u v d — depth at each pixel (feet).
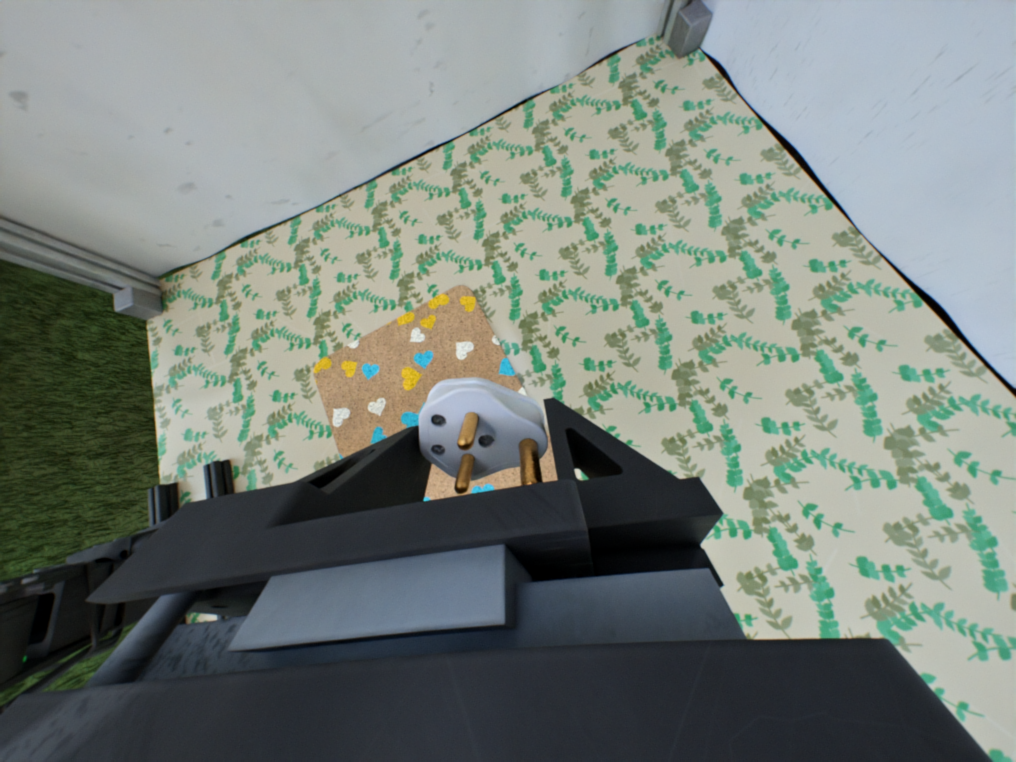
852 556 0.939
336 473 0.238
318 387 1.355
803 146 1.221
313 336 1.435
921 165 0.951
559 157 1.428
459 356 1.277
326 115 1.286
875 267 1.103
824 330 1.084
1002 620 0.864
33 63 0.949
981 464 0.940
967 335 1.012
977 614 0.873
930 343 1.027
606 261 1.276
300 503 0.164
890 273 1.091
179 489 1.368
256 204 1.506
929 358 1.018
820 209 1.178
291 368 1.416
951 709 0.843
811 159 1.210
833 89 1.080
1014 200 0.833
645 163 1.346
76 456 4.892
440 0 1.115
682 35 1.368
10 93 0.982
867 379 1.031
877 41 0.952
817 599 0.930
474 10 1.173
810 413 1.035
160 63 1.016
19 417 5.218
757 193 1.232
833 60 1.050
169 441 1.432
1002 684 0.839
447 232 1.441
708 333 1.144
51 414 5.222
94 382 5.137
